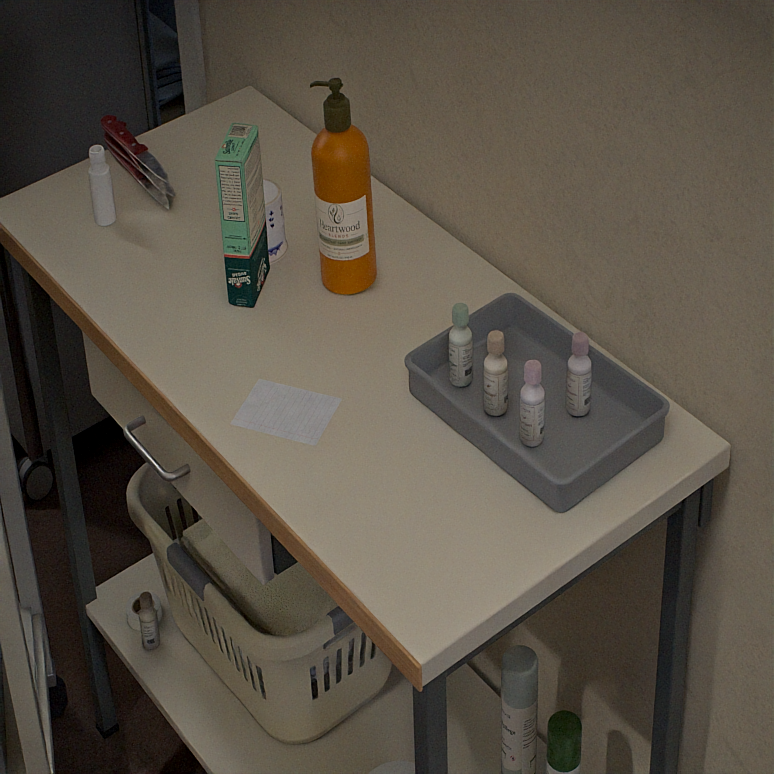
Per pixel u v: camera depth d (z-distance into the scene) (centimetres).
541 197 205.7
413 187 229.9
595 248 200.0
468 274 216.7
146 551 320.2
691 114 178.0
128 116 309.8
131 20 301.9
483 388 193.3
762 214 173.9
